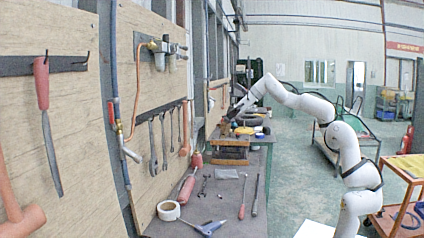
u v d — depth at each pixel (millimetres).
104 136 602
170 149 1058
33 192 334
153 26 905
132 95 771
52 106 402
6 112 283
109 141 661
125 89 722
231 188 1191
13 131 299
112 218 611
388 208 1572
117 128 646
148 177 896
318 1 6109
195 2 1844
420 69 2632
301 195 2428
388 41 5784
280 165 3352
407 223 1290
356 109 7017
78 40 469
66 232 409
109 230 586
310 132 5079
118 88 679
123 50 692
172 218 903
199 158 1440
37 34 339
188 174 1263
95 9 555
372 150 3553
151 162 826
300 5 6284
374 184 630
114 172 682
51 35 378
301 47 6505
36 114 357
